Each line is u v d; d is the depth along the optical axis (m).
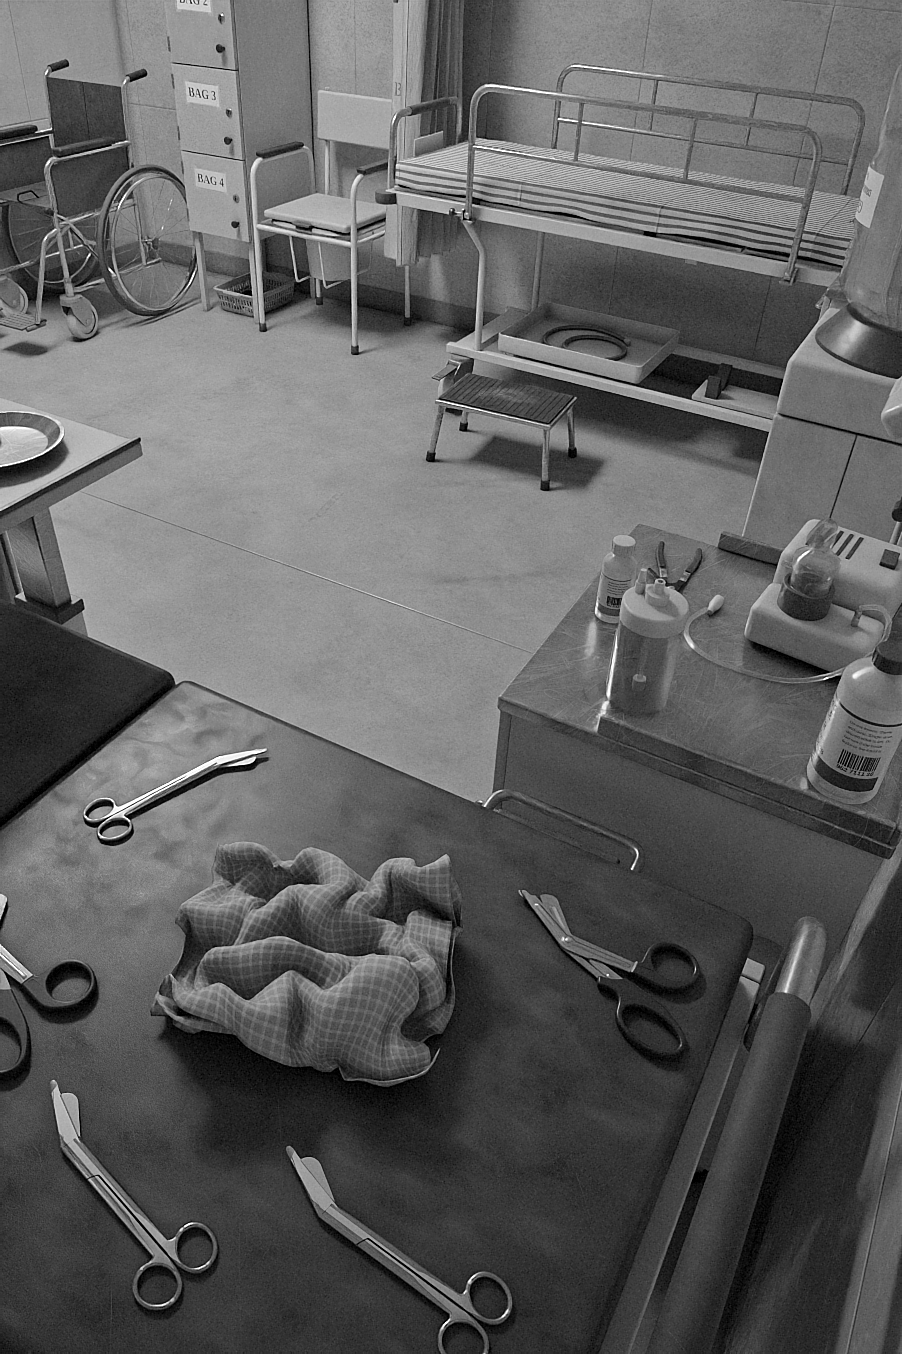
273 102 3.790
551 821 1.128
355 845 0.902
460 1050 0.746
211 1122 0.694
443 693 2.314
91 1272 0.614
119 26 4.228
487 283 4.058
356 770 0.978
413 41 3.278
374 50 3.746
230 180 3.831
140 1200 0.650
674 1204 0.744
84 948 0.803
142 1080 0.716
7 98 3.896
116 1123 0.690
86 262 4.487
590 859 0.900
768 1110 0.600
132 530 2.831
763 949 0.934
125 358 3.838
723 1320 1.305
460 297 4.154
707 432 3.513
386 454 3.271
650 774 1.012
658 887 0.878
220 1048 0.739
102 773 0.960
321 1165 0.674
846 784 0.922
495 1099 0.717
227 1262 0.623
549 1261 0.631
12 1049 0.730
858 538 1.151
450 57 3.462
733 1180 0.564
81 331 3.933
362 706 2.266
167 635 2.447
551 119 3.571
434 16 3.276
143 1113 0.697
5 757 0.972
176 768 0.970
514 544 2.853
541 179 3.043
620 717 1.026
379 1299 0.610
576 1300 0.614
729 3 3.100
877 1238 0.722
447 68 3.436
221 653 2.399
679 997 0.790
